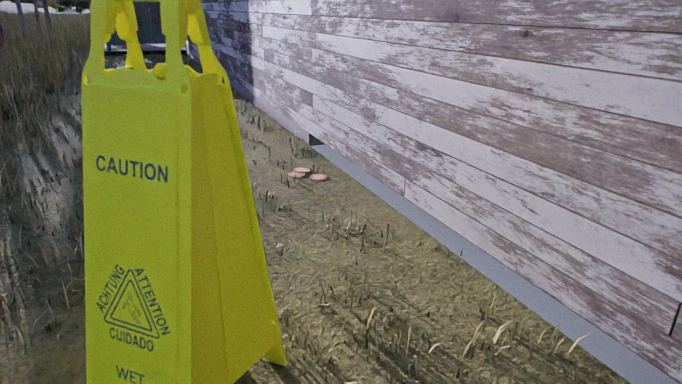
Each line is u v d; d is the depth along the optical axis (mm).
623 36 1116
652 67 1065
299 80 3318
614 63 1146
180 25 756
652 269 1131
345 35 2523
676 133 1037
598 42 1177
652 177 1099
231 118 896
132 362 907
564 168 1326
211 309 948
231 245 981
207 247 905
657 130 1074
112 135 832
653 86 1068
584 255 1305
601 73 1182
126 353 909
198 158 840
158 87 787
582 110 1246
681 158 1035
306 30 3053
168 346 865
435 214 1962
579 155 1274
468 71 1645
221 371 1023
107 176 852
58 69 6152
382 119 2272
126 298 885
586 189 1269
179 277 837
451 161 1809
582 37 1217
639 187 1132
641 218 1138
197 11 790
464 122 1704
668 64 1032
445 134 1820
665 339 1125
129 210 846
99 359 941
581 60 1229
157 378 889
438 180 1907
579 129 1263
